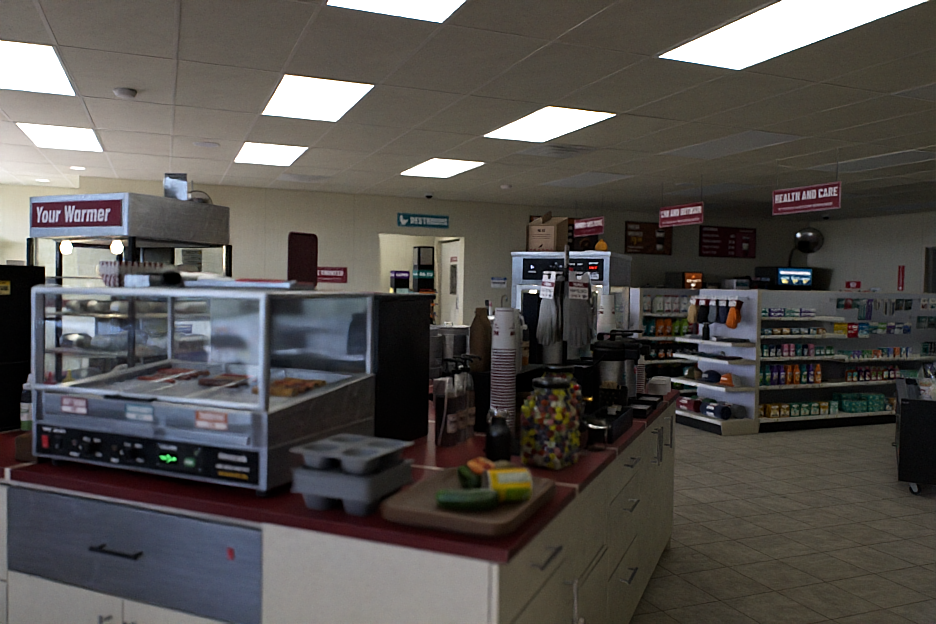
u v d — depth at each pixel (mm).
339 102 5298
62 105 5556
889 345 8548
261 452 1818
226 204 9948
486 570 1538
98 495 1990
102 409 2023
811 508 4841
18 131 6571
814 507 4864
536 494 1776
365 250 10671
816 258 13589
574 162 7665
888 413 8011
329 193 10454
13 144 7211
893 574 3727
